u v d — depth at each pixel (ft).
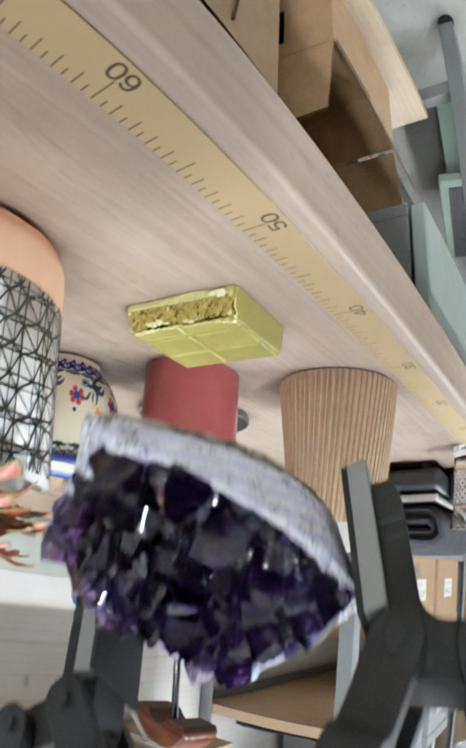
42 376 0.872
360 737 0.290
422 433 1.956
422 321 1.272
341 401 1.391
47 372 0.891
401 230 1.854
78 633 0.471
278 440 2.233
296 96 2.751
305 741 5.020
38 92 0.625
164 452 0.347
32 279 0.861
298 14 3.014
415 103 3.764
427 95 3.786
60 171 0.772
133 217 0.874
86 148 0.724
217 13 2.074
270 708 4.244
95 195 0.824
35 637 3.176
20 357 0.821
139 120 0.665
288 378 1.498
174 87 0.615
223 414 1.438
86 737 0.376
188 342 1.177
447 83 3.697
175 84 0.610
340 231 0.906
